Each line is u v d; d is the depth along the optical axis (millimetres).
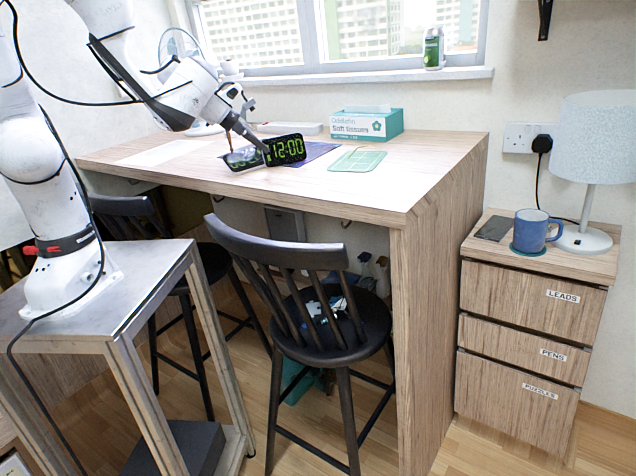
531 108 1131
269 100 1660
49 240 870
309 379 1725
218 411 1727
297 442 1287
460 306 1246
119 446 1637
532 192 1229
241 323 1713
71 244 880
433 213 937
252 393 1790
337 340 1040
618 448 1403
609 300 1243
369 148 1217
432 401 1257
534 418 1277
